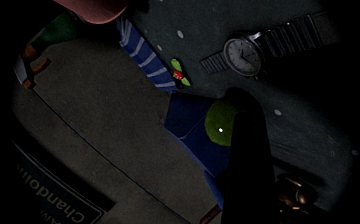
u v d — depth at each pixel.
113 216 0.429
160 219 0.493
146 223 0.474
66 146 0.361
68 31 0.267
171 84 0.325
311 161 0.170
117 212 0.432
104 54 0.371
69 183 0.369
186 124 0.237
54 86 0.335
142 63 0.376
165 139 0.465
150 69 0.376
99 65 0.370
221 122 0.156
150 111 0.436
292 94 0.128
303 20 0.079
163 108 0.450
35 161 0.324
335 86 0.093
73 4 0.124
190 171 0.515
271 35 0.105
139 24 0.252
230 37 0.122
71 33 0.272
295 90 0.122
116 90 0.394
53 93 0.336
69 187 0.362
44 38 0.257
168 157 0.476
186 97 0.314
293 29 0.088
